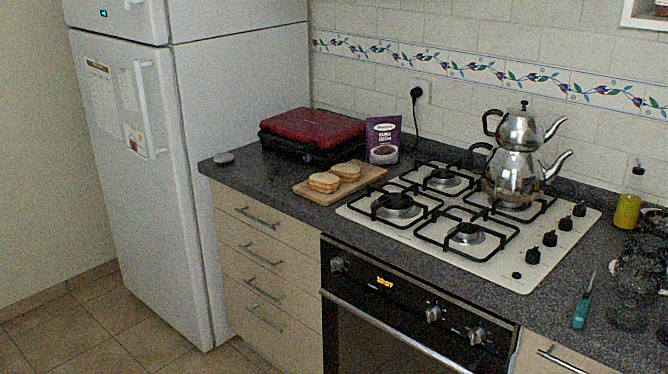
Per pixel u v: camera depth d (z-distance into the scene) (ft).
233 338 7.751
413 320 4.511
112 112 6.660
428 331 4.429
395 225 4.651
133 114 6.274
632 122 4.668
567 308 3.725
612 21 4.500
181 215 6.306
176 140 5.918
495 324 3.910
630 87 4.581
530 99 5.258
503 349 3.937
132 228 7.524
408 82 6.208
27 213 7.866
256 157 6.243
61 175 8.085
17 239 7.866
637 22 3.438
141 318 8.160
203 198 6.450
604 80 4.713
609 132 4.837
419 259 4.307
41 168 7.826
